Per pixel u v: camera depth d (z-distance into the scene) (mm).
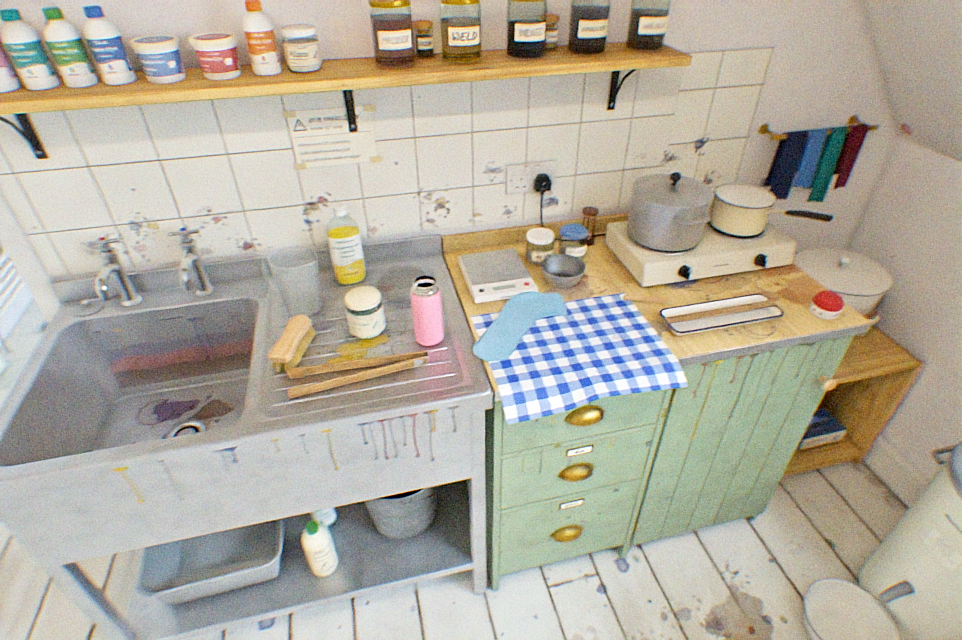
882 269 1774
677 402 1393
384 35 1156
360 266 1491
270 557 1622
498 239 1655
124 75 1106
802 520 1938
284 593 1543
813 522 1932
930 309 1814
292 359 1234
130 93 1066
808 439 2064
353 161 1431
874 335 1925
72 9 1122
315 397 1174
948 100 1513
